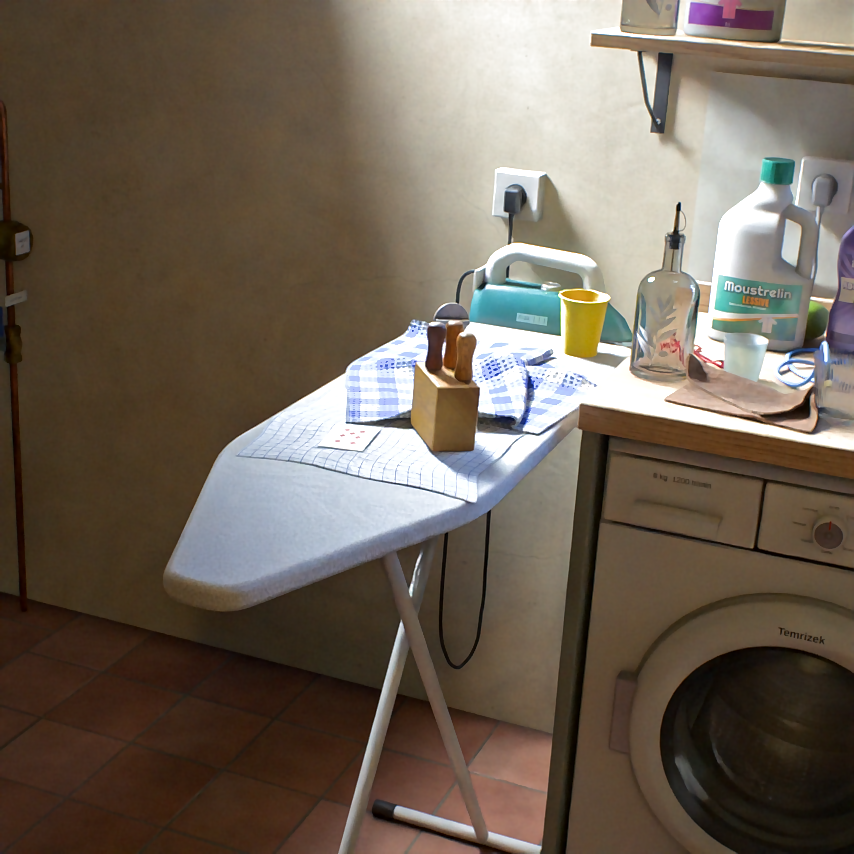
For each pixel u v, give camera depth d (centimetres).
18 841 239.1
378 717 203.9
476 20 245.4
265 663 300.9
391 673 205.2
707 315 237.3
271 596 141.7
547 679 278.4
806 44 217.9
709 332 222.7
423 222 260.0
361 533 152.0
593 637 205.4
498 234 255.3
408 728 280.0
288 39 259.4
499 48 245.4
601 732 209.5
